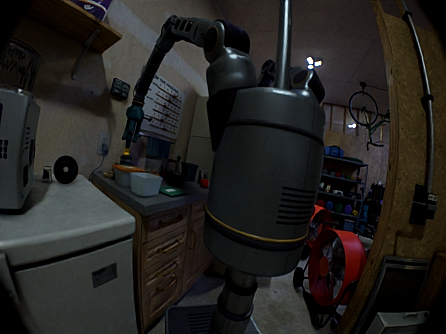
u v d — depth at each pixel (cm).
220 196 37.3
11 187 15.4
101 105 77.5
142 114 91.3
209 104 41.4
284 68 42.0
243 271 32.1
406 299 43.0
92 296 27.7
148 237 62.0
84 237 27.1
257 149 32.1
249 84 38.6
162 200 65.9
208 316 70.7
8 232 11.6
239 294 43.0
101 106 77.6
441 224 37.4
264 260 31.3
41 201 27.4
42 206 25.8
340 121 437.4
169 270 79.1
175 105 139.0
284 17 41.7
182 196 80.1
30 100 18.8
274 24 182.3
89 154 75.7
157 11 93.6
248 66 38.5
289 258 32.6
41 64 38.1
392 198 59.6
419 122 49.9
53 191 36.1
